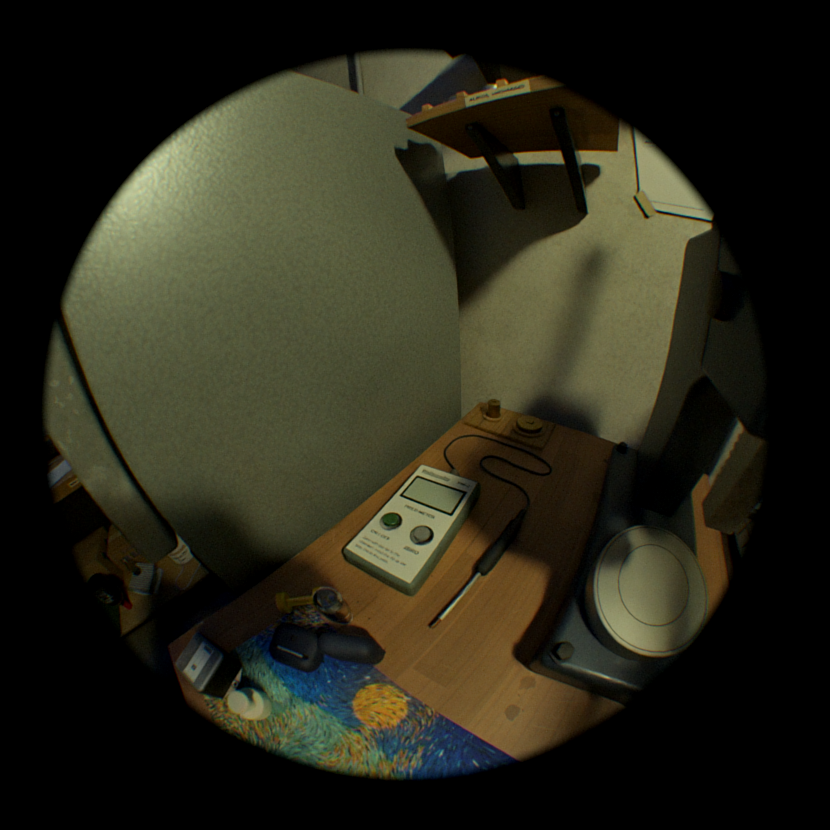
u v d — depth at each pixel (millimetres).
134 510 149
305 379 281
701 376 112
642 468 241
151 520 165
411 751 90
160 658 476
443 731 104
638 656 87
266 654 165
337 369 310
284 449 281
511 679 139
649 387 331
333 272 265
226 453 227
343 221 249
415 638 193
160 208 104
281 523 296
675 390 172
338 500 365
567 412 467
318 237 235
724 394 66
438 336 443
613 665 96
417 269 361
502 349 506
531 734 88
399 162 265
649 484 202
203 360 189
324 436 321
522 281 414
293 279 234
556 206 300
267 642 177
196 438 198
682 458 161
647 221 210
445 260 403
